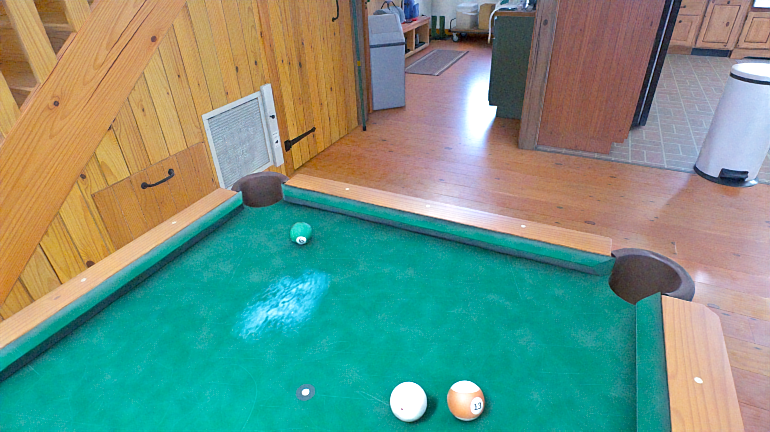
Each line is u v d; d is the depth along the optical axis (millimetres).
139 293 936
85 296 869
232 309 885
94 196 1869
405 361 759
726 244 2241
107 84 1827
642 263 933
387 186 2914
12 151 1567
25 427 674
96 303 860
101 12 1745
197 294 927
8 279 1639
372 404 690
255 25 2545
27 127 1594
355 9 3294
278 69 2774
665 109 4007
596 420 652
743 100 2565
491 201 2698
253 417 677
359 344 795
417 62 5889
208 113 2356
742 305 1870
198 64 2239
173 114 2166
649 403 628
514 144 3437
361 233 1102
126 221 2032
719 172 2796
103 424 675
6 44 2099
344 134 3699
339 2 3229
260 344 803
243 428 662
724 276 2032
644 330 745
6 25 1975
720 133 2728
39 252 1733
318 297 906
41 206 1693
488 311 854
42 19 1974
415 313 857
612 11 2770
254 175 1312
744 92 2548
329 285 937
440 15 7480
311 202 1184
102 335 835
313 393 710
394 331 819
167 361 777
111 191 1934
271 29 2646
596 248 938
